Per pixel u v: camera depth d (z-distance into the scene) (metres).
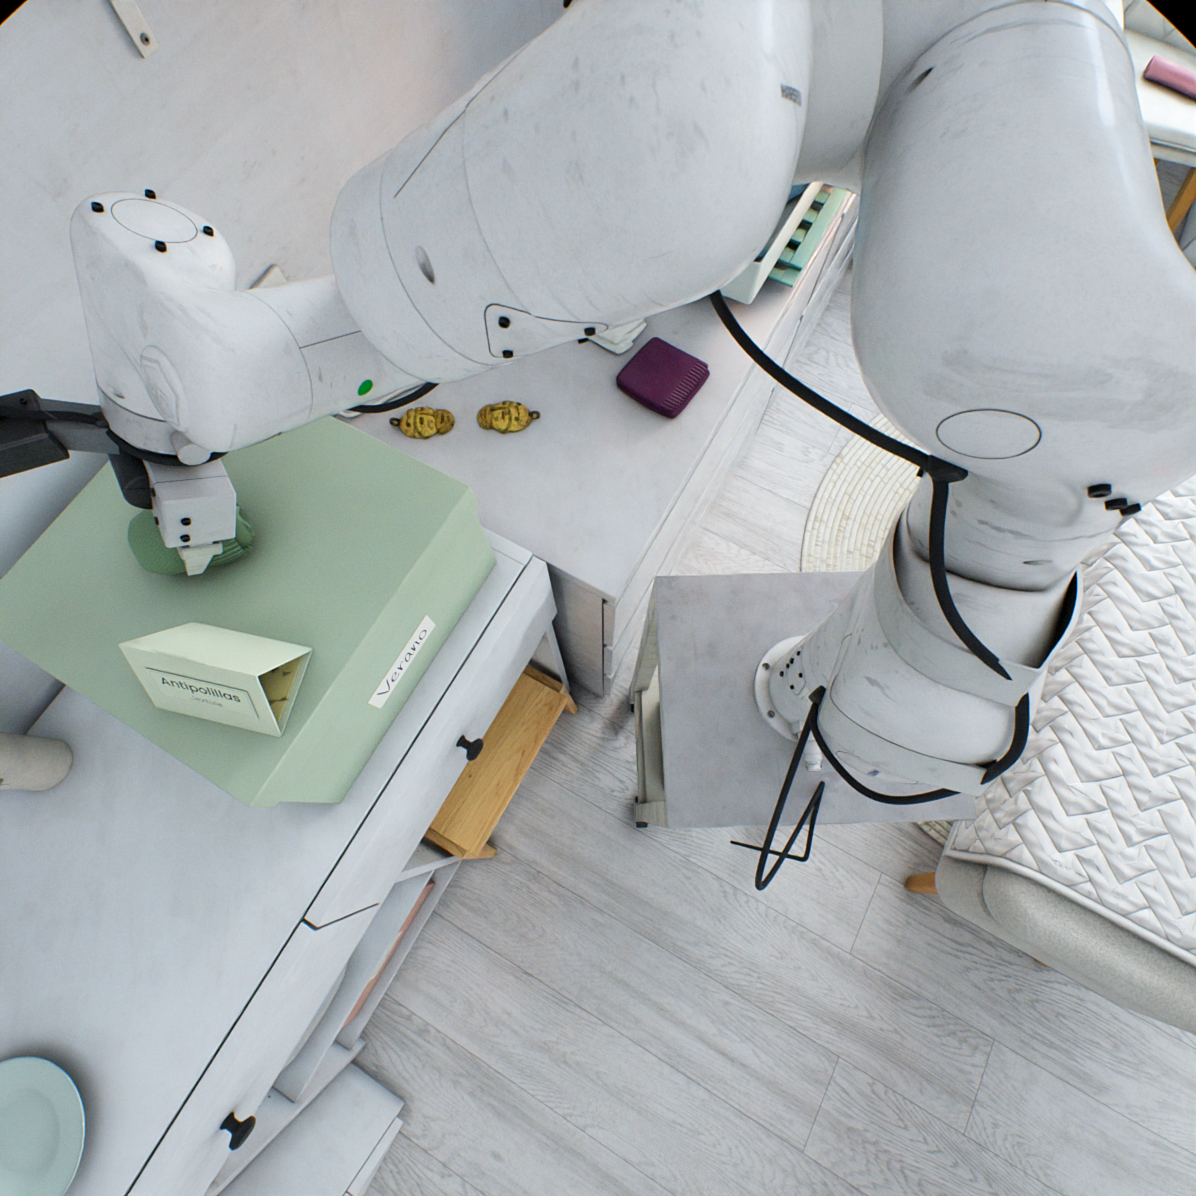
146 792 0.638
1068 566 0.281
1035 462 0.181
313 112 0.630
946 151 0.175
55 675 0.499
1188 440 0.167
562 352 0.881
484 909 1.373
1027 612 0.291
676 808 0.666
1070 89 0.165
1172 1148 1.205
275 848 0.618
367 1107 1.185
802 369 1.795
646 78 0.149
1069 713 1.039
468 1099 1.263
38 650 0.506
